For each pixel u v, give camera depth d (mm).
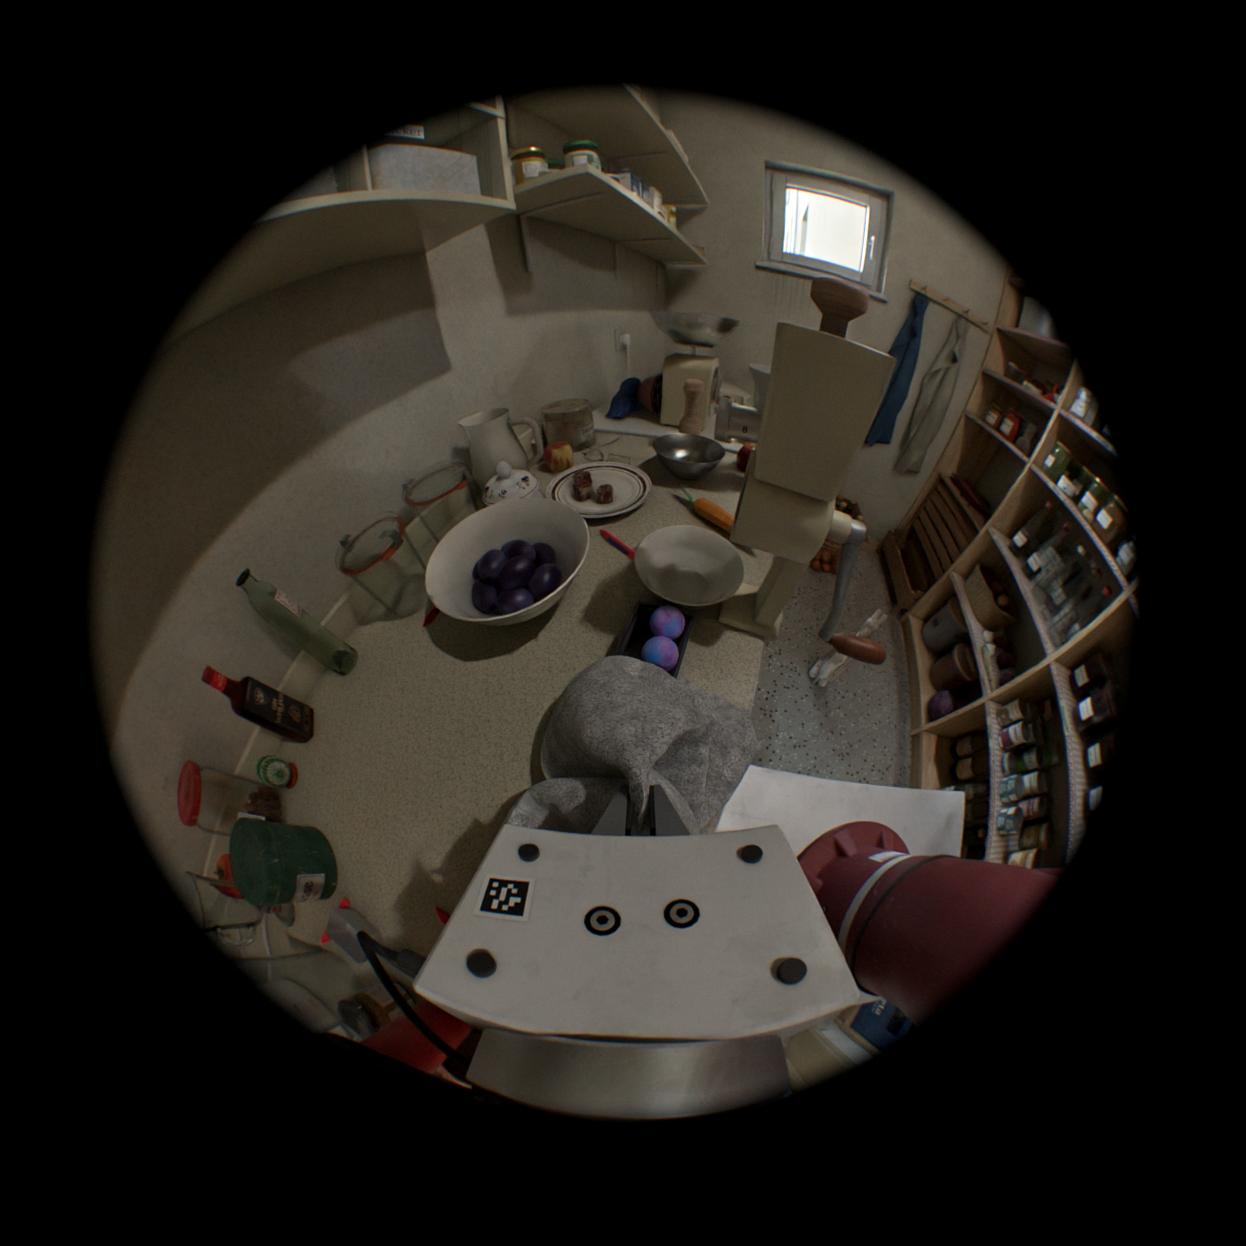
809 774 896
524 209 238
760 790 265
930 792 210
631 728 144
